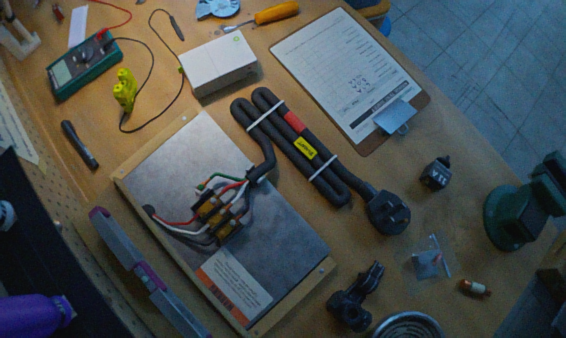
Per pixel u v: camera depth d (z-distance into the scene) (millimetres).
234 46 663
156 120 667
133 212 436
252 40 729
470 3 1991
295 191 652
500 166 702
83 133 648
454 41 1881
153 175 617
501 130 1752
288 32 742
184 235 595
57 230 218
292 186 654
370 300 611
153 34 718
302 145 652
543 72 1910
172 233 587
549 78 1903
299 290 591
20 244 211
